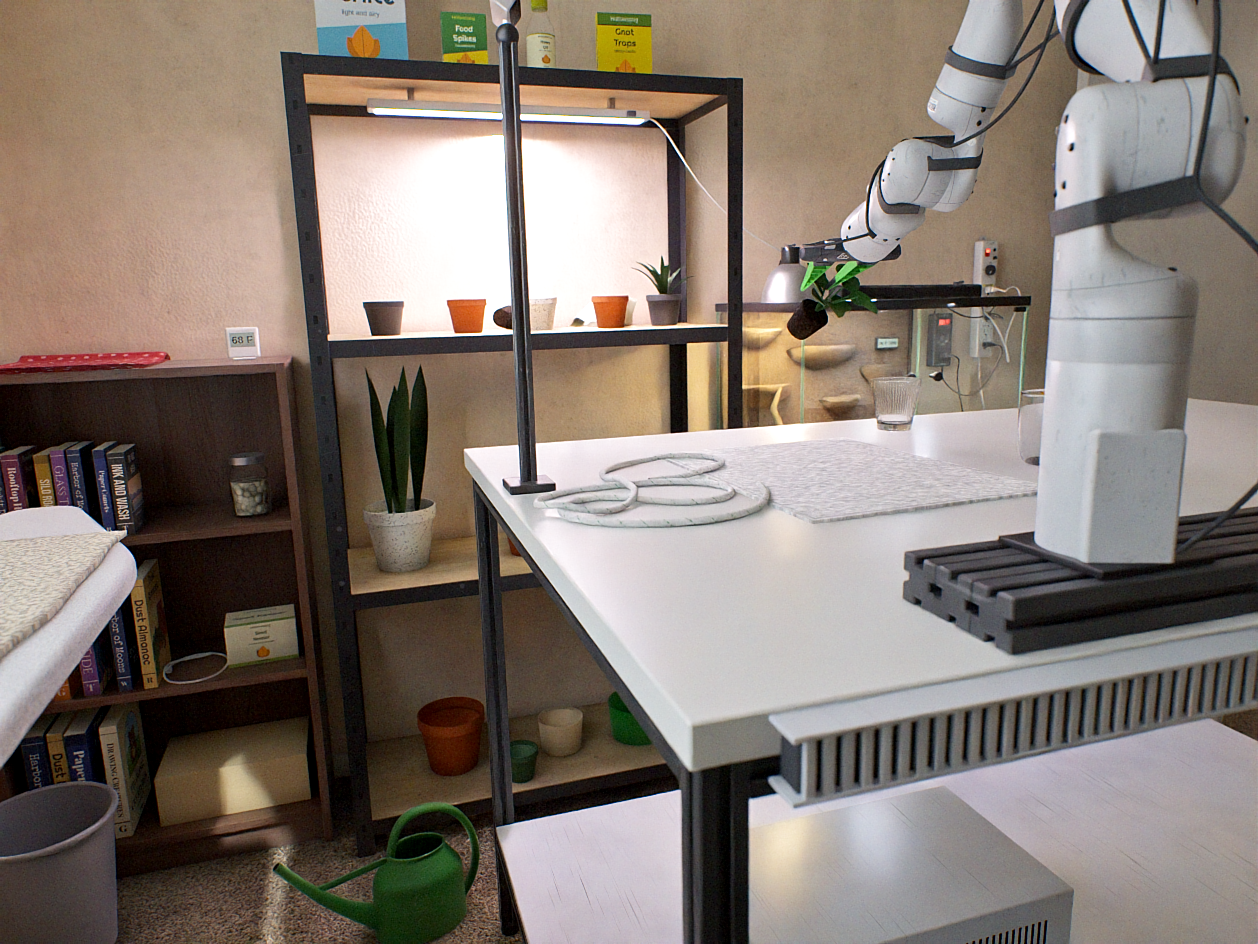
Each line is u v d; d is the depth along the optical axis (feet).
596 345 5.903
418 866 5.167
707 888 1.740
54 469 5.328
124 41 5.743
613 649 2.095
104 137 5.806
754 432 5.090
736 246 6.078
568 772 6.573
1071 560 2.043
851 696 1.722
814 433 4.996
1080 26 2.243
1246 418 5.143
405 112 5.792
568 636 7.518
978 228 8.058
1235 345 8.506
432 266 6.609
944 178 3.223
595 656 2.411
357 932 5.316
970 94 3.024
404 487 6.081
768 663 1.877
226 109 5.997
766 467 3.965
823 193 7.507
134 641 5.835
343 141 6.261
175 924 5.426
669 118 6.928
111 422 6.068
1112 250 1.900
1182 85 1.850
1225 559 2.084
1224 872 4.535
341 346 5.396
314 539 6.705
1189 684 1.876
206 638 6.527
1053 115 8.088
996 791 5.322
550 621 7.440
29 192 5.732
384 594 5.761
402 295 6.580
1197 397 8.454
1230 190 1.860
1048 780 5.427
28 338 5.879
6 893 4.722
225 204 6.100
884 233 3.597
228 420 6.300
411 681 7.153
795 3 7.121
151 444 6.172
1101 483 1.983
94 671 5.603
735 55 7.044
